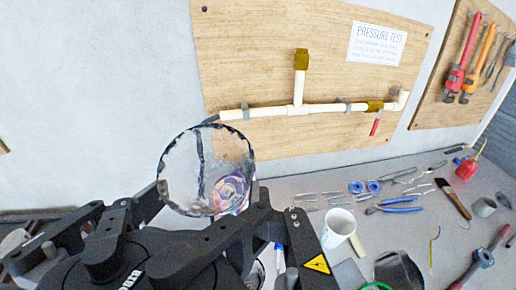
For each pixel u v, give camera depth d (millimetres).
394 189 596
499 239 359
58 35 246
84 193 527
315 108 427
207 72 372
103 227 60
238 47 352
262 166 620
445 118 646
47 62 267
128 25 285
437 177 638
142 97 388
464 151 802
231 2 292
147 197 109
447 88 481
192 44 344
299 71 361
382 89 487
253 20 322
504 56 476
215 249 57
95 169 478
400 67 447
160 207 125
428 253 392
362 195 571
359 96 489
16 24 195
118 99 374
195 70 382
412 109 593
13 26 194
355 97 489
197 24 305
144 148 477
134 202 101
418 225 468
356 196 565
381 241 440
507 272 292
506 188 551
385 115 557
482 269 321
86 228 532
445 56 446
